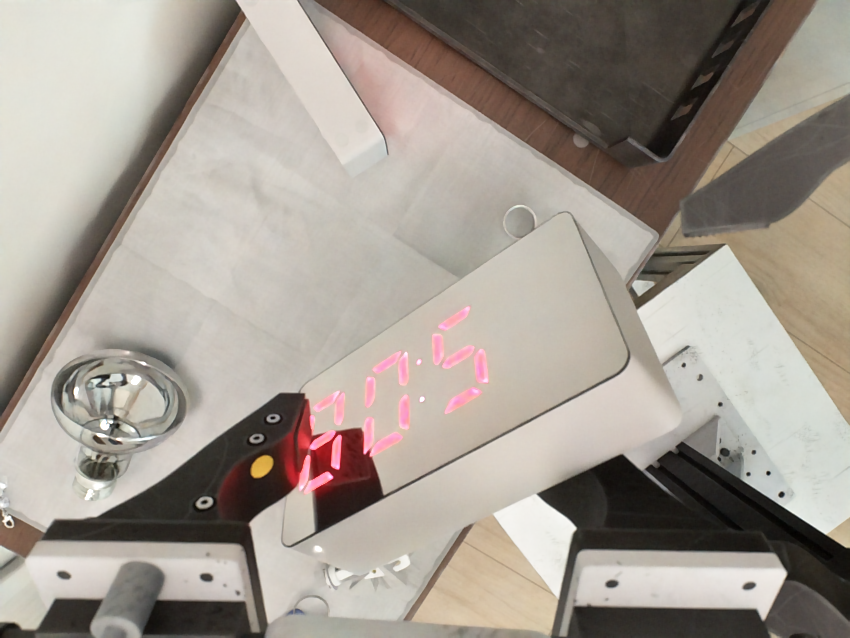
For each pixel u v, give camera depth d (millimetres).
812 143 136
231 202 422
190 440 438
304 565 451
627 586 129
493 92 424
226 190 421
